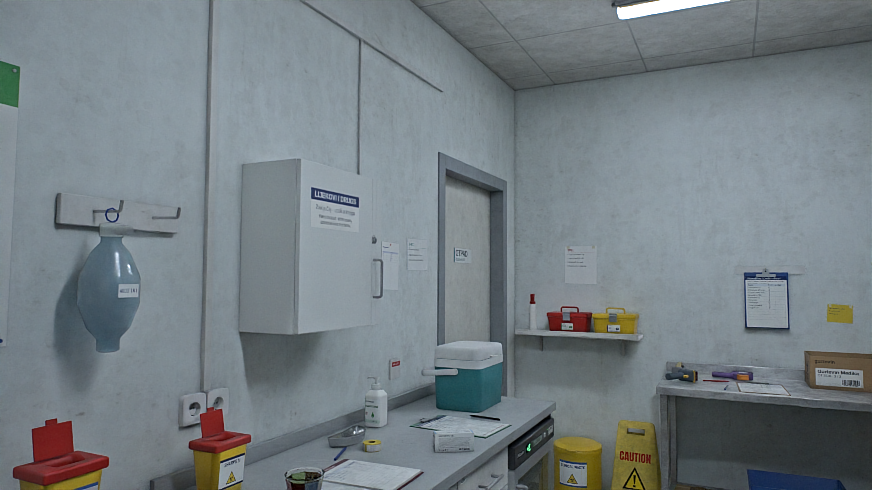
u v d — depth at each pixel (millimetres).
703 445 3637
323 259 1864
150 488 1532
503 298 3971
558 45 3448
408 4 2881
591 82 4044
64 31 1382
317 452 1957
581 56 3617
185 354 1670
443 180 3172
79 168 1407
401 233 2778
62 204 1351
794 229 3483
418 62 2963
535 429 2529
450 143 3285
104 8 1472
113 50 1491
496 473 2132
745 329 3568
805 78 3496
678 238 3756
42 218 1330
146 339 1560
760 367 3492
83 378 1407
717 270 3650
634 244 3871
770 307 3495
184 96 1683
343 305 1955
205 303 1717
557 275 4082
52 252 1348
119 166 1500
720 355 3620
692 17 3071
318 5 2217
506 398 2853
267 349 1964
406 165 2833
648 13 2840
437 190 3128
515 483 2250
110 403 1466
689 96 3768
